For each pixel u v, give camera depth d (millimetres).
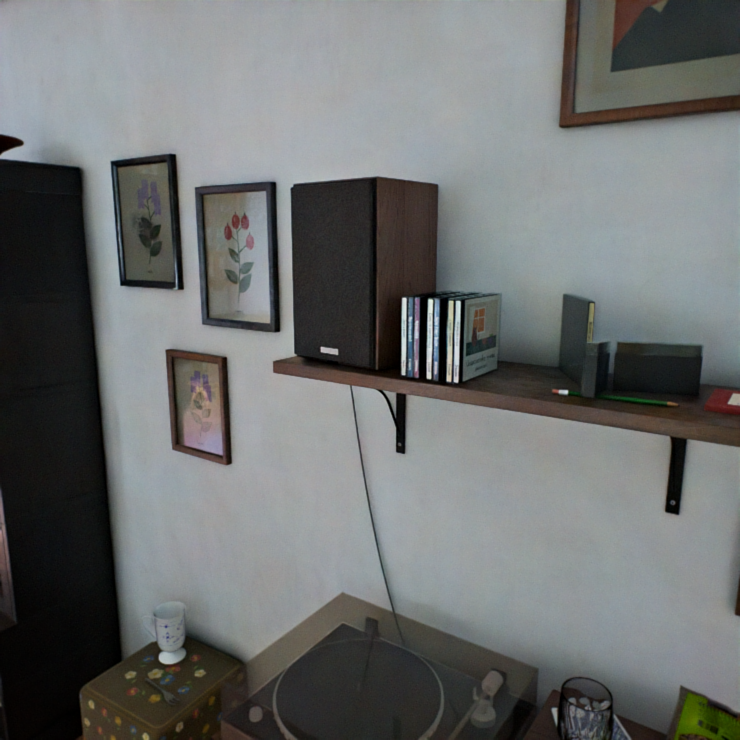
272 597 1547
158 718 1436
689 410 771
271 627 1568
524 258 1045
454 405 1167
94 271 1755
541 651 1146
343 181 980
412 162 1135
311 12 1206
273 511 1495
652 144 909
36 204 1621
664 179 908
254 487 1520
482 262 1089
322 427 1363
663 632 1014
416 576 1282
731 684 967
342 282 997
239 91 1343
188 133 1452
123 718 1449
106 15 1550
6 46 1825
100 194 1682
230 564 1621
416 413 1218
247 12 1296
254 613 1597
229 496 1579
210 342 1526
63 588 1806
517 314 1068
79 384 1774
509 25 998
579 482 1053
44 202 1637
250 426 1493
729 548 938
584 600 1082
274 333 1399
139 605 1903
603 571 1055
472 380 937
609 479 1024
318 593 1453
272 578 1536
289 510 1463
